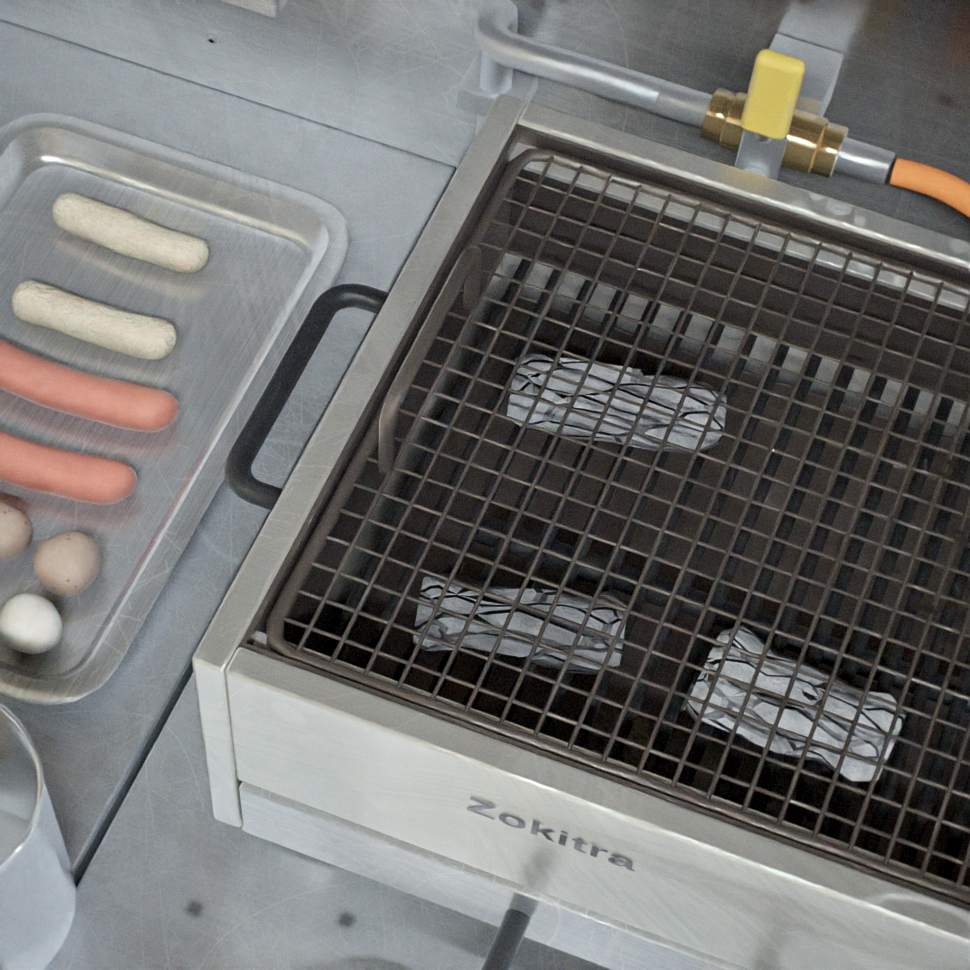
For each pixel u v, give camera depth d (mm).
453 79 1050
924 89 943
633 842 732
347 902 907
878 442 953
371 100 1087
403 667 836
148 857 912
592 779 725
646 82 937
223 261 1067
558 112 871
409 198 1096
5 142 1076
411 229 1086
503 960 812
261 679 737
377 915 904
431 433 943
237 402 1022
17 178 1084
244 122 1116
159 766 933
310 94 1100
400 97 1076
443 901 845
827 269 872
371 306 865
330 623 885
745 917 752
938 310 869
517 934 818
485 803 750
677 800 725
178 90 1124
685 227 883
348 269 1072
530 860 781
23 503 992
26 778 860
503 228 915
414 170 1105
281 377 842
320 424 791
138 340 1021
